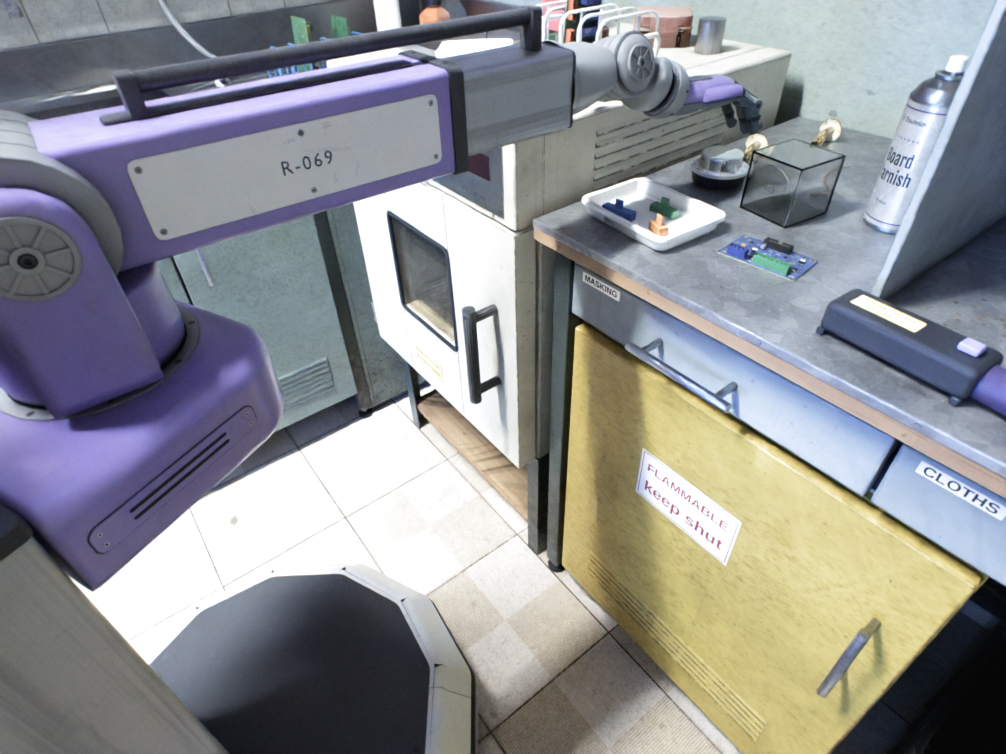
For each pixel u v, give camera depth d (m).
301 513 1.493
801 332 0.587
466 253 0.958
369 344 1.619
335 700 0.906
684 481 0.834
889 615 0.643
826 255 0.700
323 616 1.012
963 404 0.501
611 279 0.727
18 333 0.387
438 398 1.670
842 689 0.749
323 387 1.575
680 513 0.872
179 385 0.474
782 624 0.790
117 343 0.427
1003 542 0.511
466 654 1.204
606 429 0.940
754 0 1.075
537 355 1.003
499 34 1.207
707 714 1.051
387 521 1.463
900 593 0.620
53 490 0.395
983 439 0.470
